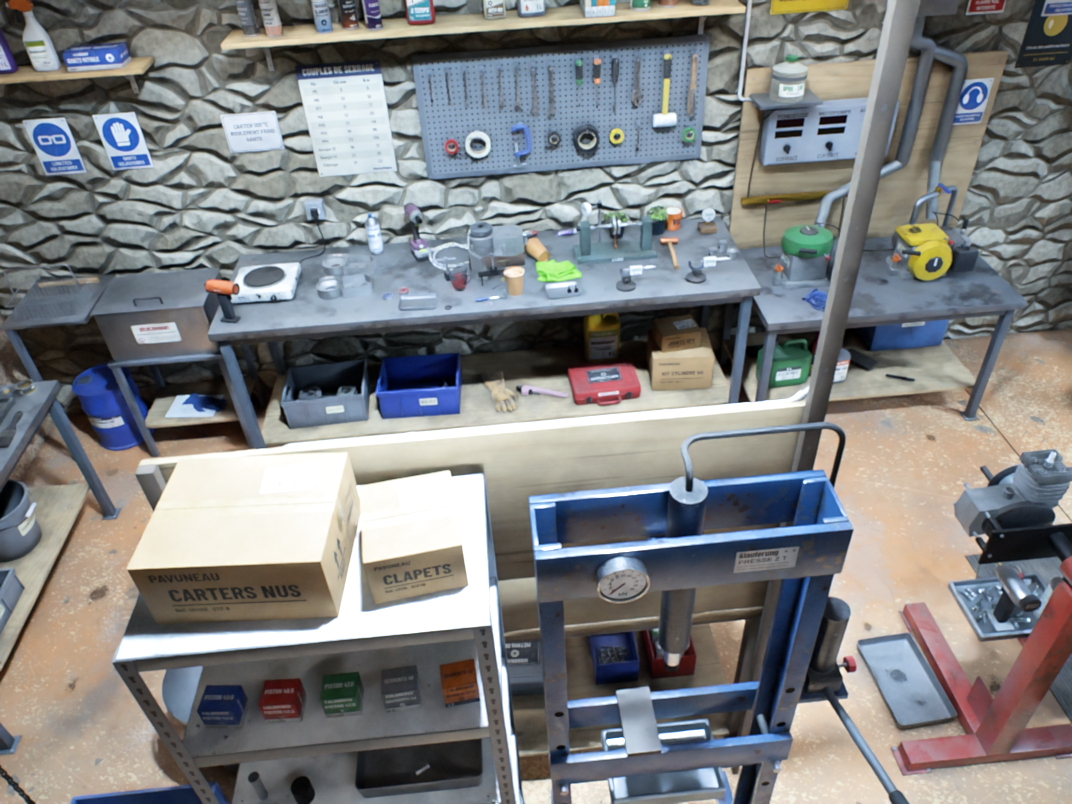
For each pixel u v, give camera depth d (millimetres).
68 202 3776
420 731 1692
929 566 3450
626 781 2161
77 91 3478
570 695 2838
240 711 1711
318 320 3510
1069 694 2965
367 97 3590
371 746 1700
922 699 2978
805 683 1931
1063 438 4025
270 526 1469
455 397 4004
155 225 3882
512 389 4210
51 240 3885
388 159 3772
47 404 3364
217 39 3398
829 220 4133
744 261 3738
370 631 1473
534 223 4042
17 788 1947
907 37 1297
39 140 3586
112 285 3893
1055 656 2392
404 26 3291
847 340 4447
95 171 3698
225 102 3558
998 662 3084
